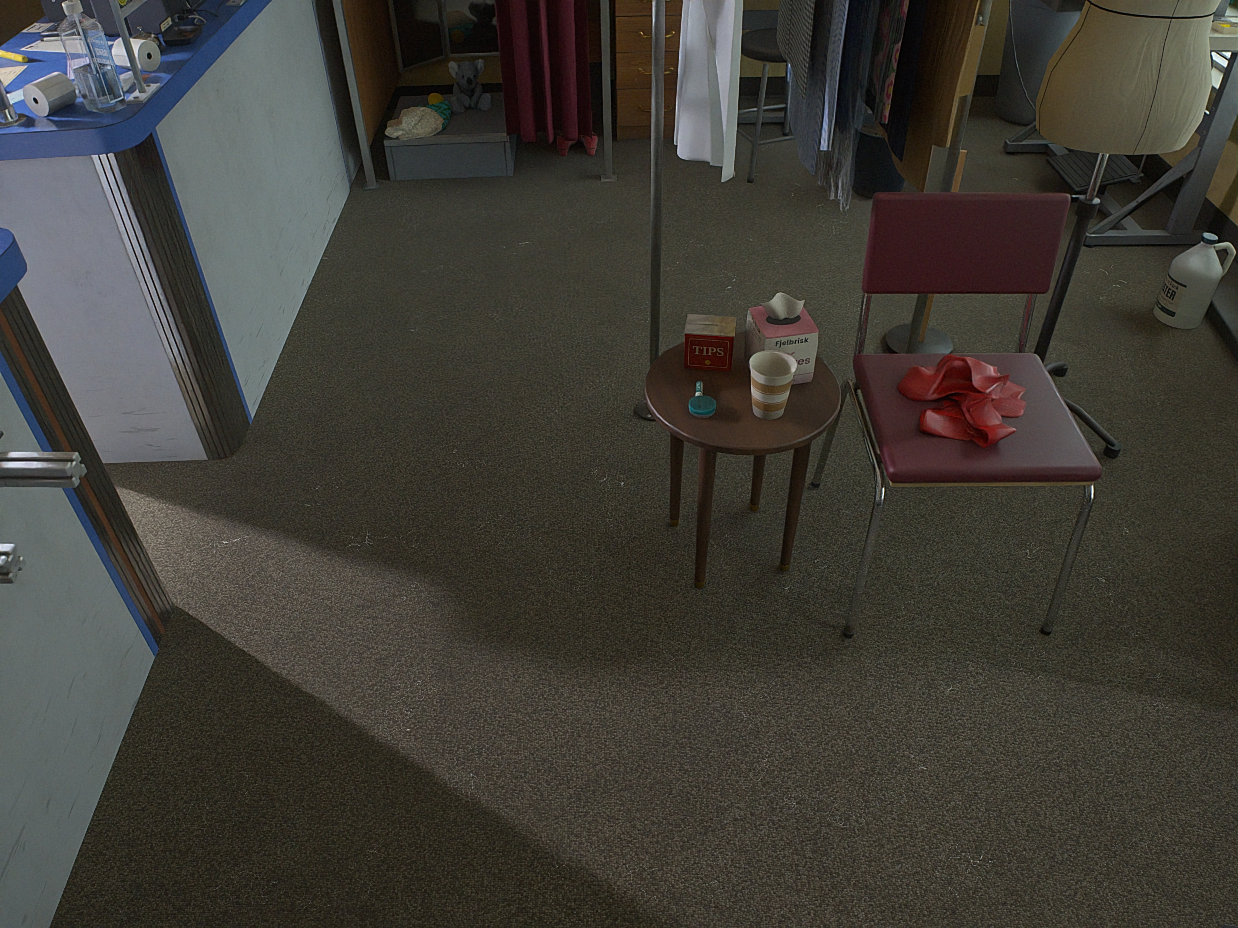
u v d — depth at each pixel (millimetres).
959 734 1835
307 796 1755
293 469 2460
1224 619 2034
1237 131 3185
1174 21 1811
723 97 1840
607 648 2009
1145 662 1953
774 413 1822
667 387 1917
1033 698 1893
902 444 1787
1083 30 1901
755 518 2299
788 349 1855
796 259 3251
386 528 2291
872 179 3536
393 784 1773
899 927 1556
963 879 1615
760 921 1570
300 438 2556
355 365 2811
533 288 3128
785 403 1821
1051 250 1893
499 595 2125
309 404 2670
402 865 1652
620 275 3184
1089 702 1883
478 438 2544
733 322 1930
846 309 3005
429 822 1714
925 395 1884
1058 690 1906
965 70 1825
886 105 1854
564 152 3922
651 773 1785
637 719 1875
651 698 1912
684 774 1782
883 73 1842
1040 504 2319
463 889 1619
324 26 3418
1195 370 2738
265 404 2674
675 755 1813
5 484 1037
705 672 1959
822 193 3640
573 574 2170
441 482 2413
